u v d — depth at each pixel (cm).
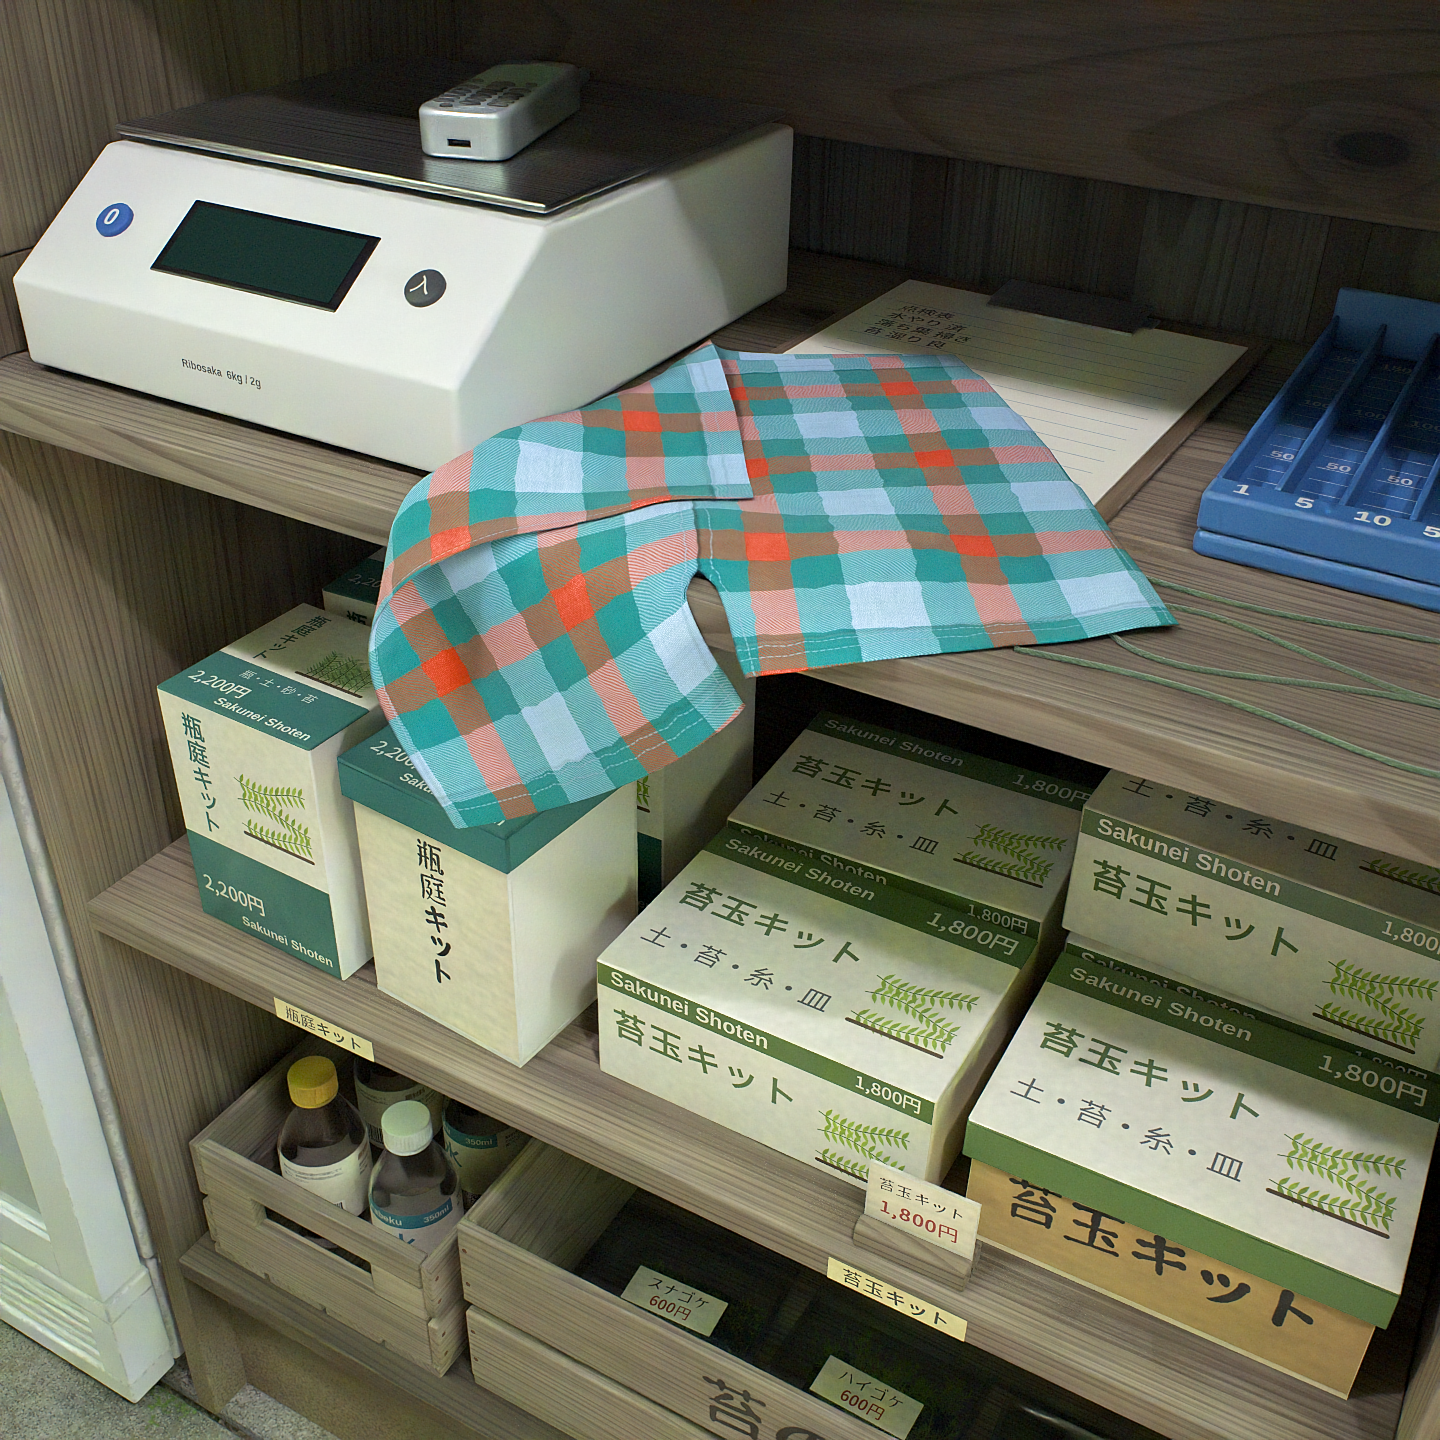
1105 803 82.9
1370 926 76.8
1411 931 75.7
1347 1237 70.3
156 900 100.8
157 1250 125.8
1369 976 78.1
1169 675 59.1
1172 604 63.3
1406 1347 75.4
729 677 98.0
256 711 88.5
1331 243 89.9
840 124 98.2
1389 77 82.2
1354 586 64.6
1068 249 98.1
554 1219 112.7
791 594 63.0
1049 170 93.2
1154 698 57.8
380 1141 123.5
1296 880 78.0
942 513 68.8
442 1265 106.4
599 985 85.5
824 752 101.4
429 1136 110.1
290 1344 125.0
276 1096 120.3
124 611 96.3
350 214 74.8
